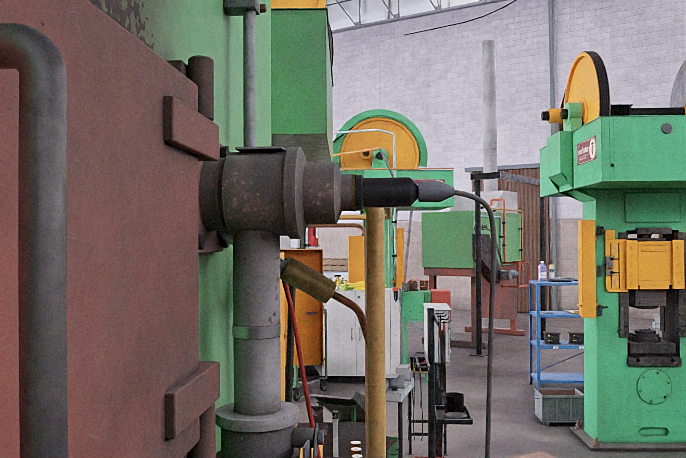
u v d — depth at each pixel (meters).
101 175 0.398
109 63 0.410
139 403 0.454
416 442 6.051
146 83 0.472
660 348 5.871
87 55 0.379
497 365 9.654
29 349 0.225
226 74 0.860
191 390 0.546
